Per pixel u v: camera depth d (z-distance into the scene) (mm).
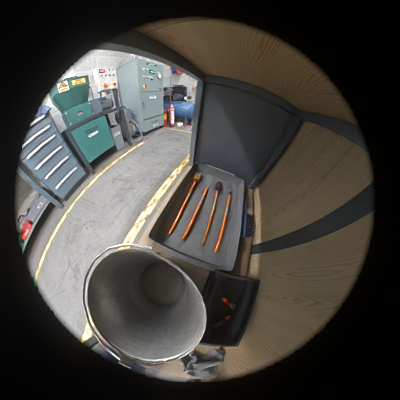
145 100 1052
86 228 500
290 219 275
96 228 528
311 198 191
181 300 248
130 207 692
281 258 241
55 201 395
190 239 435
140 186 826
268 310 146
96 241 474
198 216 509
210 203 566
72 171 540
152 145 1324
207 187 637
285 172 372
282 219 323
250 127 409
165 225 458
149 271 318
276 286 189
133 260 221
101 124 652
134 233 583
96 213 597
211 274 329
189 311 164
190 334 88
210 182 668
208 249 415
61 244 323
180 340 77
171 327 125
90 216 566
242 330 129
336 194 93
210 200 579
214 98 352
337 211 84
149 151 1206
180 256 326
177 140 1493
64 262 261
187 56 98
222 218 518
